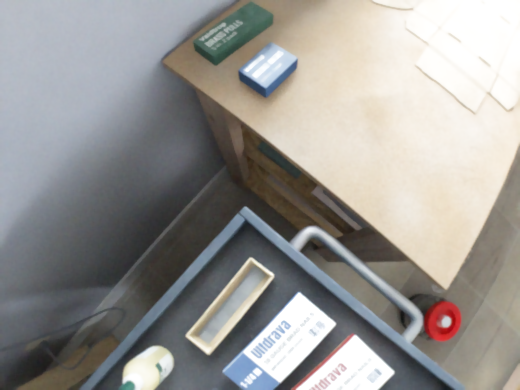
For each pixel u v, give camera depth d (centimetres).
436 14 52.4
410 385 34.3
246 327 37.0
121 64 43.5
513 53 50.5
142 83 51.1
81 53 35.4
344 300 35.7
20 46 26.5
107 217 72.9
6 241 44.4
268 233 37.9
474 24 52.2
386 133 45.5
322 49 49.6
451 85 47.6
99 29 35.0
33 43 27.8
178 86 61.0
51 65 32.5
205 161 103.0
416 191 43.1
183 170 93.3
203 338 35.8
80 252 71.7
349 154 44.6
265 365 33.3
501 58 49.9
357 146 44.9
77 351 93.7
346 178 43.7
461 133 45.5
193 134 82.2
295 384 35.0
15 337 64.7
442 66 48.7
